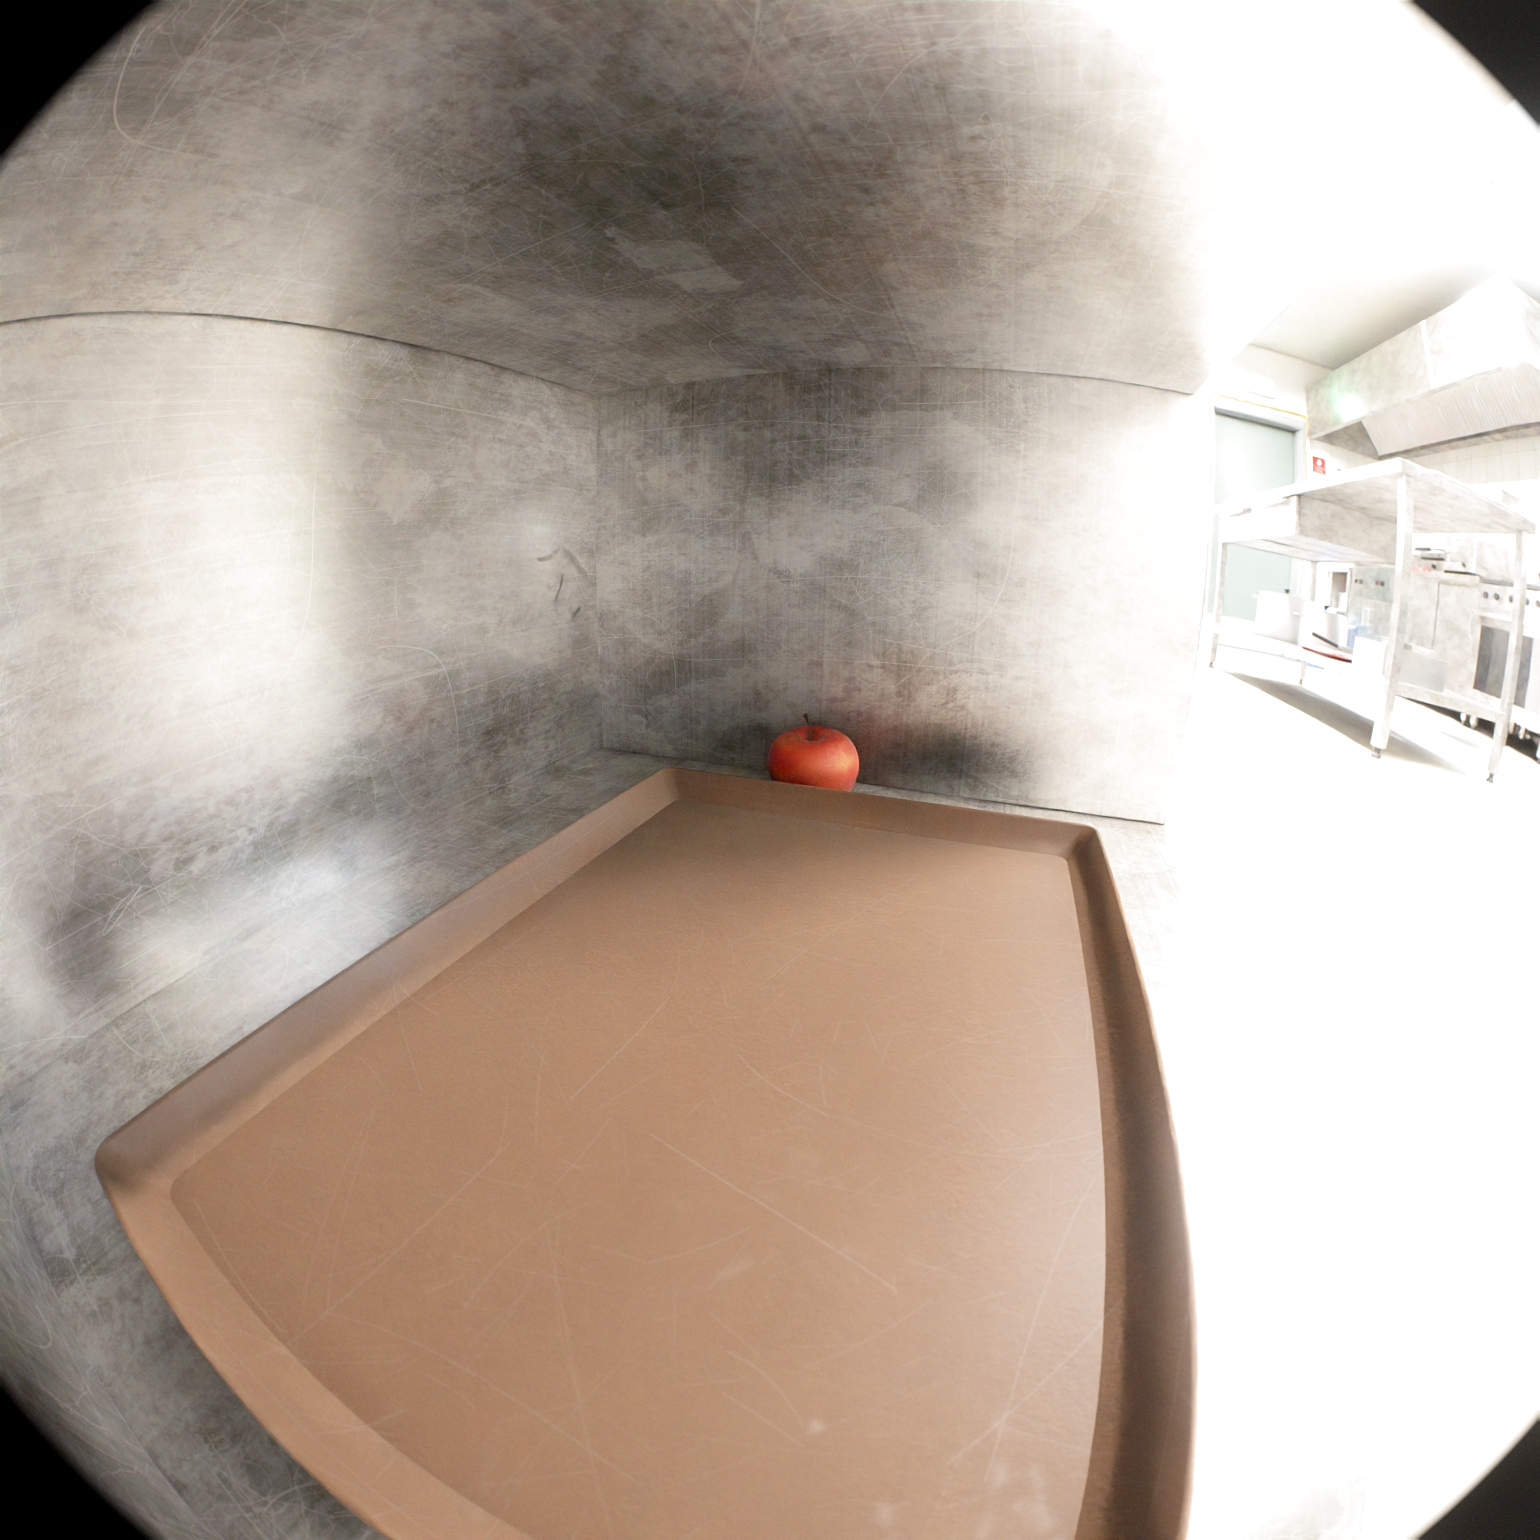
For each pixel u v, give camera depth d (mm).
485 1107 171
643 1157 161
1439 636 2285
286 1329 74
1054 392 372
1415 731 1699
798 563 479
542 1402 81
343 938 269
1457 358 1294
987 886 326
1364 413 2479
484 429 373
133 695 178
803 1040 215
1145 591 396
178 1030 174
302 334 213
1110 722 434
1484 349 1030
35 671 121
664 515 503
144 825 190
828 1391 92
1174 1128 143
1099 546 398
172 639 196
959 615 450
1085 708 438
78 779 151
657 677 553
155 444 156
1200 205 122
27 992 111
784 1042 214
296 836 287
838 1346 104
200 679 216
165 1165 100
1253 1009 226
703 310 302
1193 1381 66
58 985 131
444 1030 203
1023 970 253
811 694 510
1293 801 904
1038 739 458
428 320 257
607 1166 156
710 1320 111
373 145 94
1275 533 1861
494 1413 75
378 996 209
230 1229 94
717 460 473
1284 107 51
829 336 346
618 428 490
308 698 286
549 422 436
